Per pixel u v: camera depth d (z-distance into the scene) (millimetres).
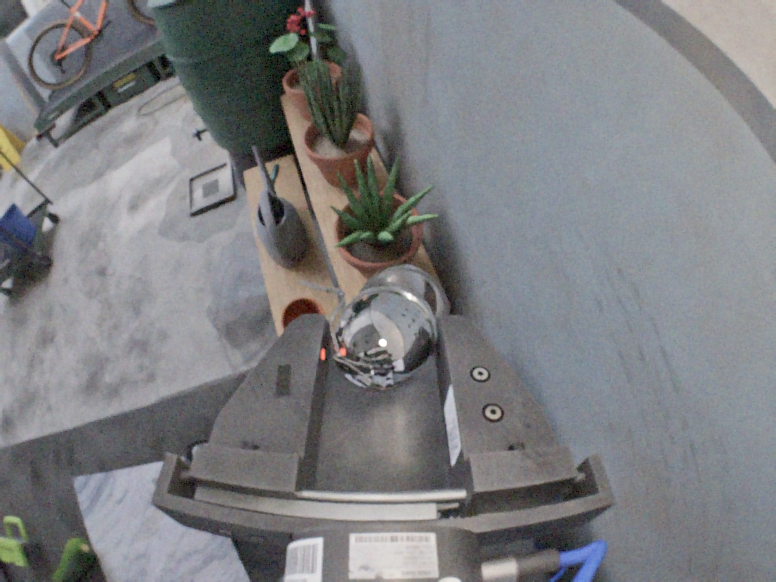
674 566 189
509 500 95
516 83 273
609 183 219
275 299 1037
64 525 308
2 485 306
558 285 339
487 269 508
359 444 389
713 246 144
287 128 1229
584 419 352
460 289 664
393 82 584
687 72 113
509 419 114
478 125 374
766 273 107
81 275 1470
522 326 454
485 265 511
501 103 311
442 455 383
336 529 72
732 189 117
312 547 70
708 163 128
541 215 326
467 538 76
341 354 145
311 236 1114
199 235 1527
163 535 329
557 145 260
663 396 216
